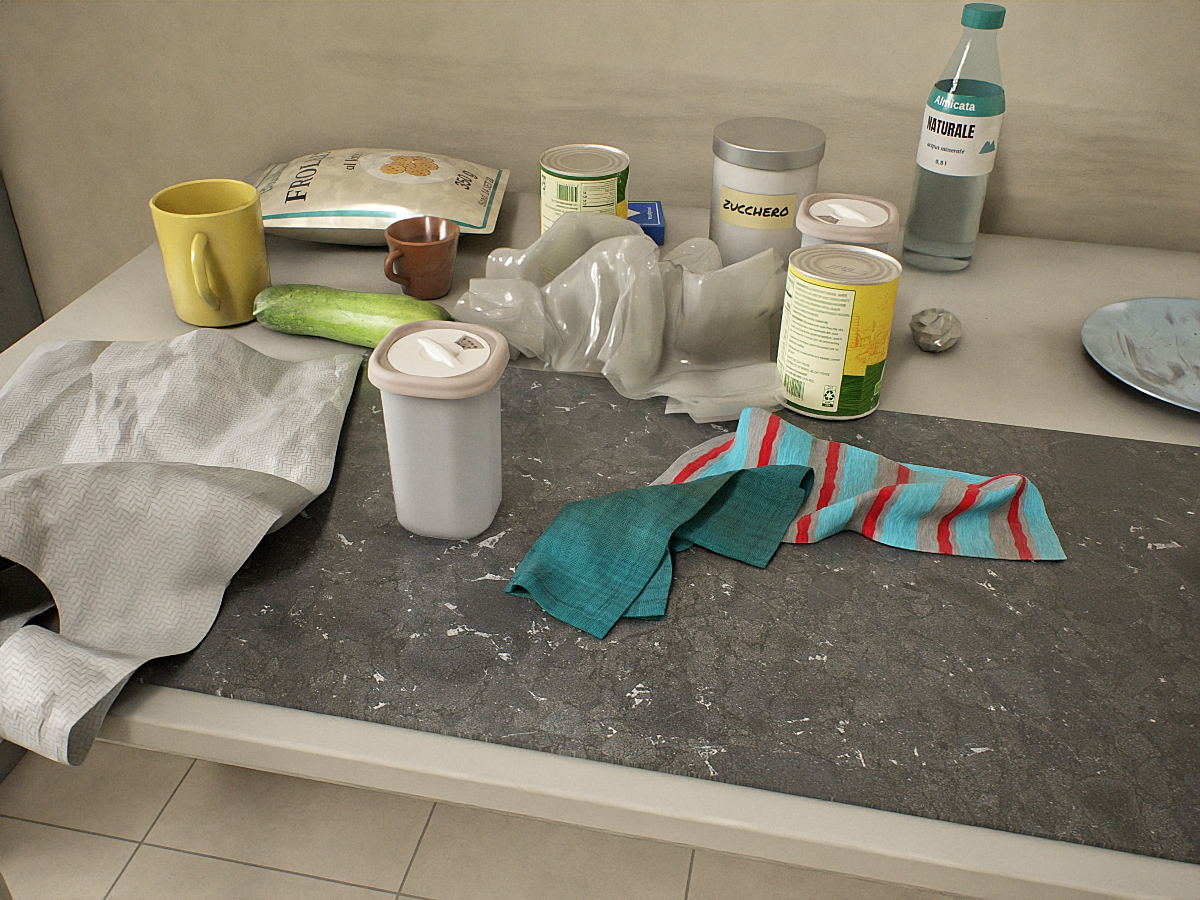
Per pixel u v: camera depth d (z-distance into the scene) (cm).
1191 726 54.8
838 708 55.4
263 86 117.1
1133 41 98.3
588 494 70.3
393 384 59.6
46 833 136.8
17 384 76.7
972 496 66.5
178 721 54.4
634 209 106.9
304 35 113.3
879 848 49.0
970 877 48.6
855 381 76.6
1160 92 100.1
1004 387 83.2
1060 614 61.5
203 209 90.8
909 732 54.2
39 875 131.9
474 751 53.1
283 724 54.4
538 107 112.4
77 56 119.6
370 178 100.0
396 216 98.0
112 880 131.5
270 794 142.3
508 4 107.5
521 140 114.6
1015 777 51.9
